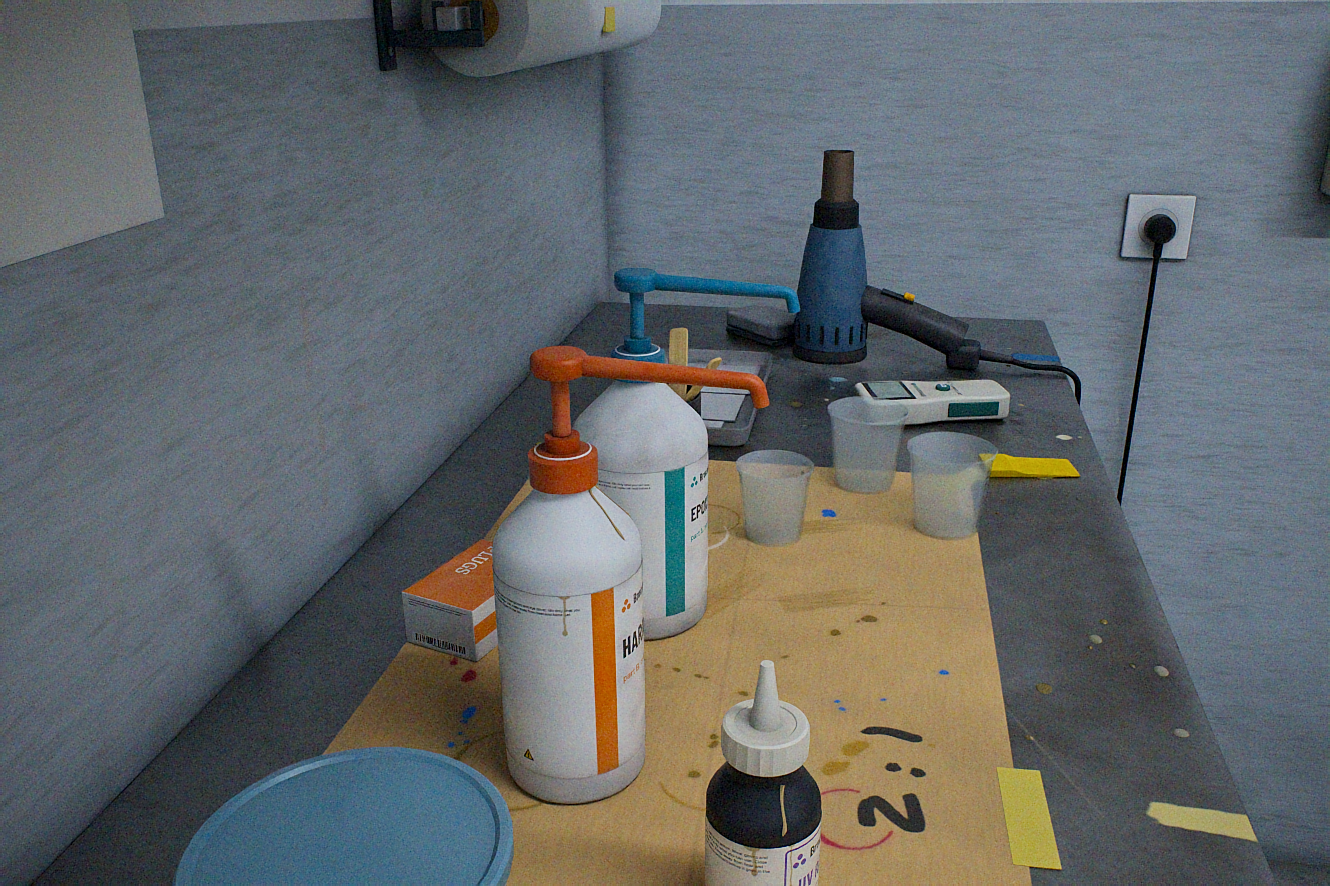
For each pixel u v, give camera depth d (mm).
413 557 910
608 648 599
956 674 749
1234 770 1807
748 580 870
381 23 899
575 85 1463
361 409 919
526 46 938
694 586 790
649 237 1670
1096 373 1620
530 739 618
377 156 918
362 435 923
